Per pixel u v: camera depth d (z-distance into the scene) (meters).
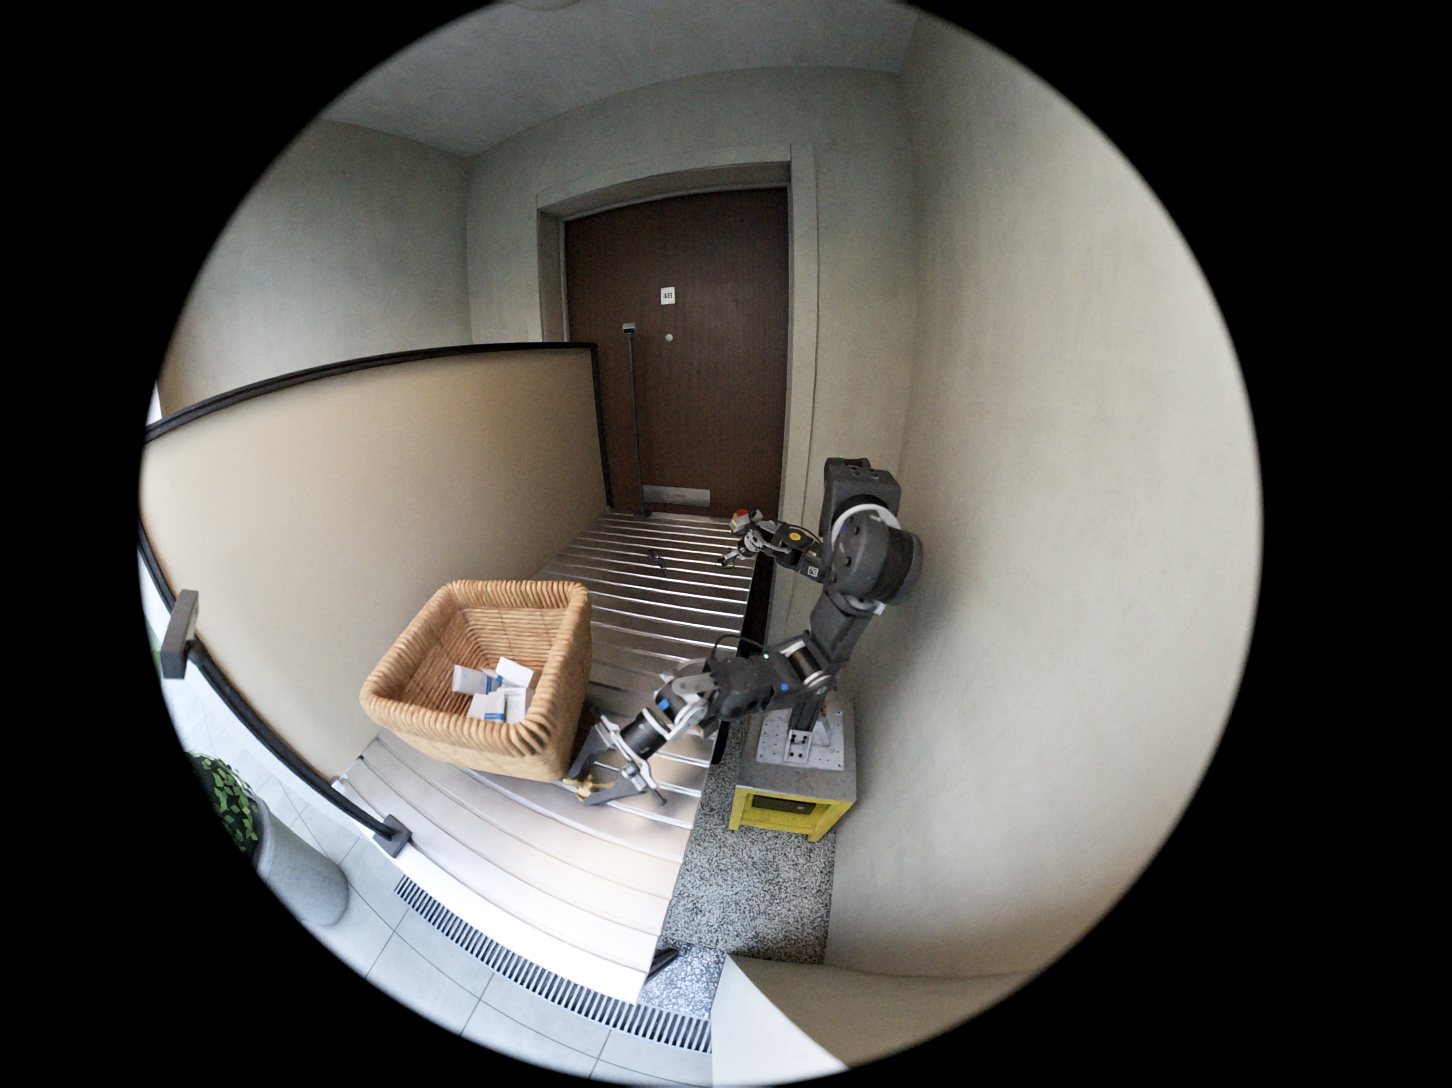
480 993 0.311
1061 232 0.202
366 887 0.478
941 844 0.359
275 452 0.284
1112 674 0.178
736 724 1.371
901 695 0.745
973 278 0.461
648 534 1.242
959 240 0.475
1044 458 0.334
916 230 0.683
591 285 1.136
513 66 0.378
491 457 0.788
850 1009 0.097
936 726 0.530
